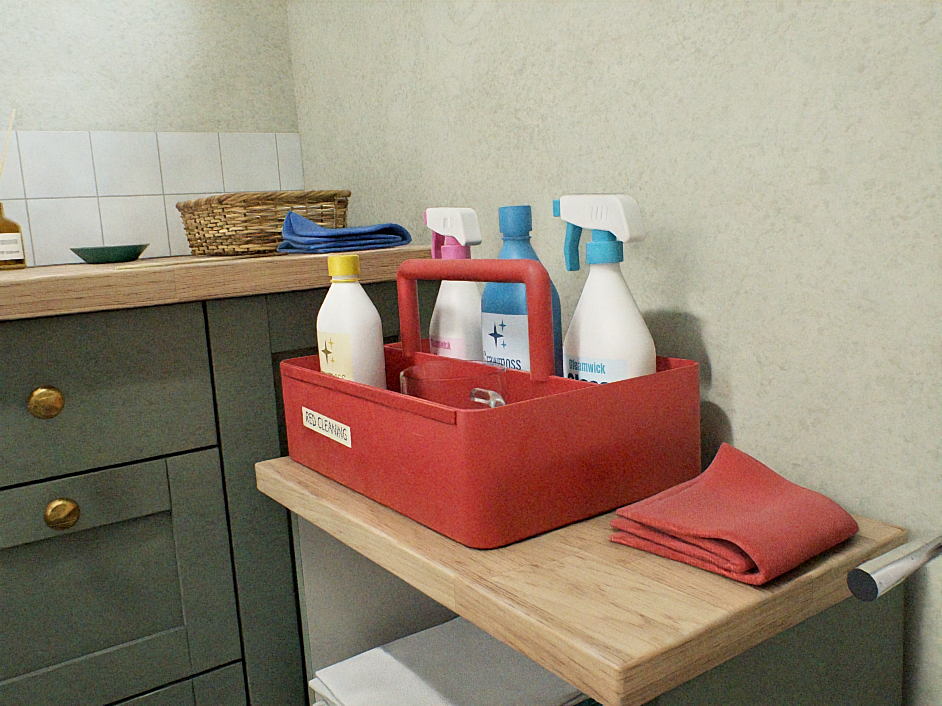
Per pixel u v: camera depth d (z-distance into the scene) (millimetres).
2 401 839
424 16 1113
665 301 835
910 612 668
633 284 867
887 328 651
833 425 701
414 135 1174
